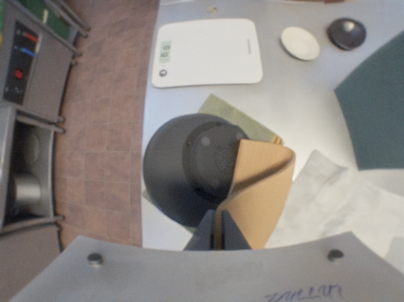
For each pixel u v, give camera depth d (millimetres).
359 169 330
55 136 1492
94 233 1326
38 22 1043
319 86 373
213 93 408
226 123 276
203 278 54
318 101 370
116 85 1427
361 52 360
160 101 425
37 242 1038
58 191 1426
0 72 853
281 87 387
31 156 1332
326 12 386
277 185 211
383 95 218
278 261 58
